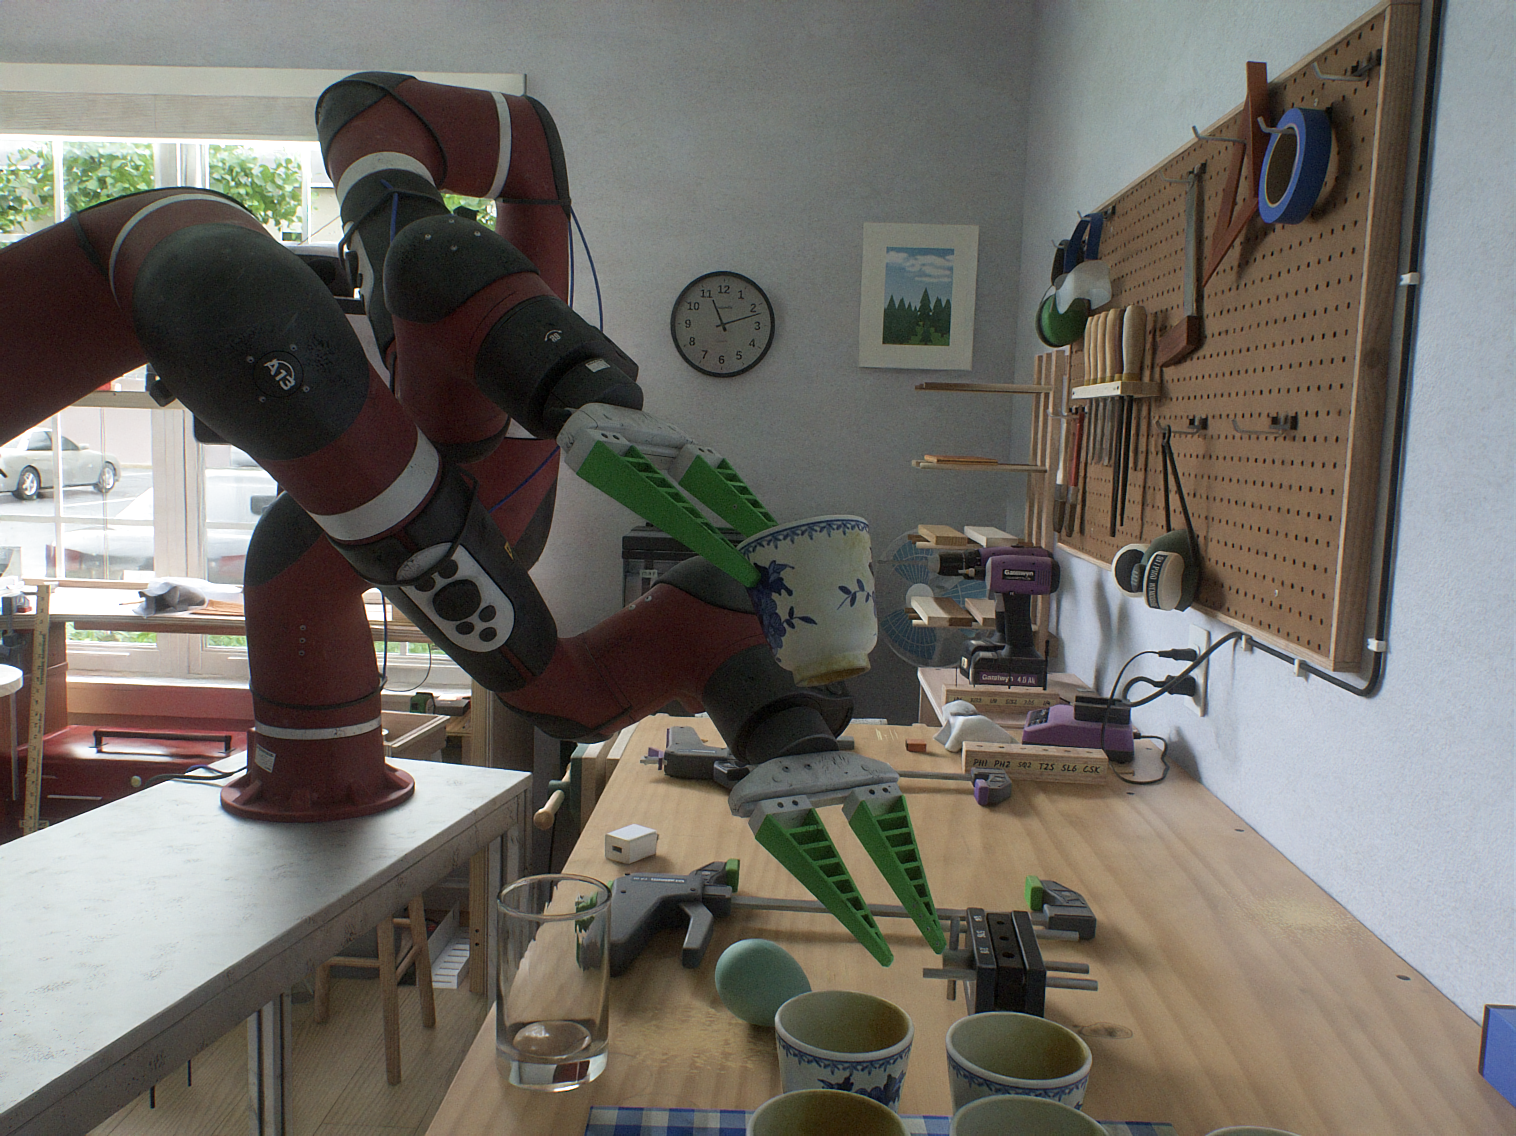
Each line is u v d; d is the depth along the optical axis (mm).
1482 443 979
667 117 3030
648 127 3034
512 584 860
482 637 854
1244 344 1439
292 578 1270
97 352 796
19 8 3060
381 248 1028
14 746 2732
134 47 3060
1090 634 2211
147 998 908
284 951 1037
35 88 3062
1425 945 1037
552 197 1242
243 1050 2517
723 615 946
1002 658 2065
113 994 912
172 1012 900
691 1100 807
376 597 3034
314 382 694
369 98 1132
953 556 2185
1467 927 975
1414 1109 824
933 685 2157
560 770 2963
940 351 3050
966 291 3030
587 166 3050
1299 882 1245
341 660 1340
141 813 1321
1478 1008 956
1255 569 1380
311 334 689
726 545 712
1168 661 1757
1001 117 2999
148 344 688
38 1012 882
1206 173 1596
